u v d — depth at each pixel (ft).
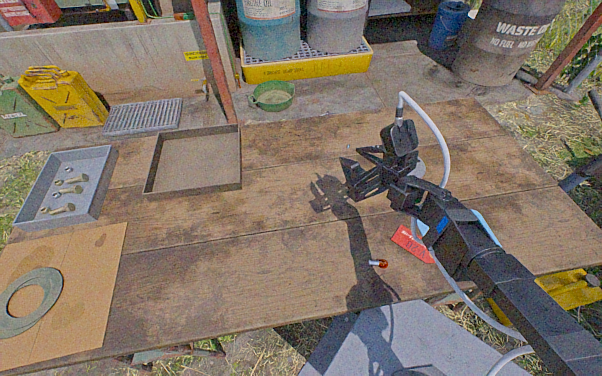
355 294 1.884
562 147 6.318
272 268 2.010
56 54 6.345
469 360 1.775
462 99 3.245
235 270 2.006
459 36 9.300
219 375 3.748
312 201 2.375
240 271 2.001
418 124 2.980
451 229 1.071
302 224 2.235
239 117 7.219
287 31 7.281
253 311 1.829
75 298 1.892
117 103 7.613
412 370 1.724
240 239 2.162
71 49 6.312
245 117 7.214
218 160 2.690
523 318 0.767
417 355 1.798
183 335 1.748
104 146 2.656
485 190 2.411
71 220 2.218
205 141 2.865
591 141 6.420
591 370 0.640
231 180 2.528
